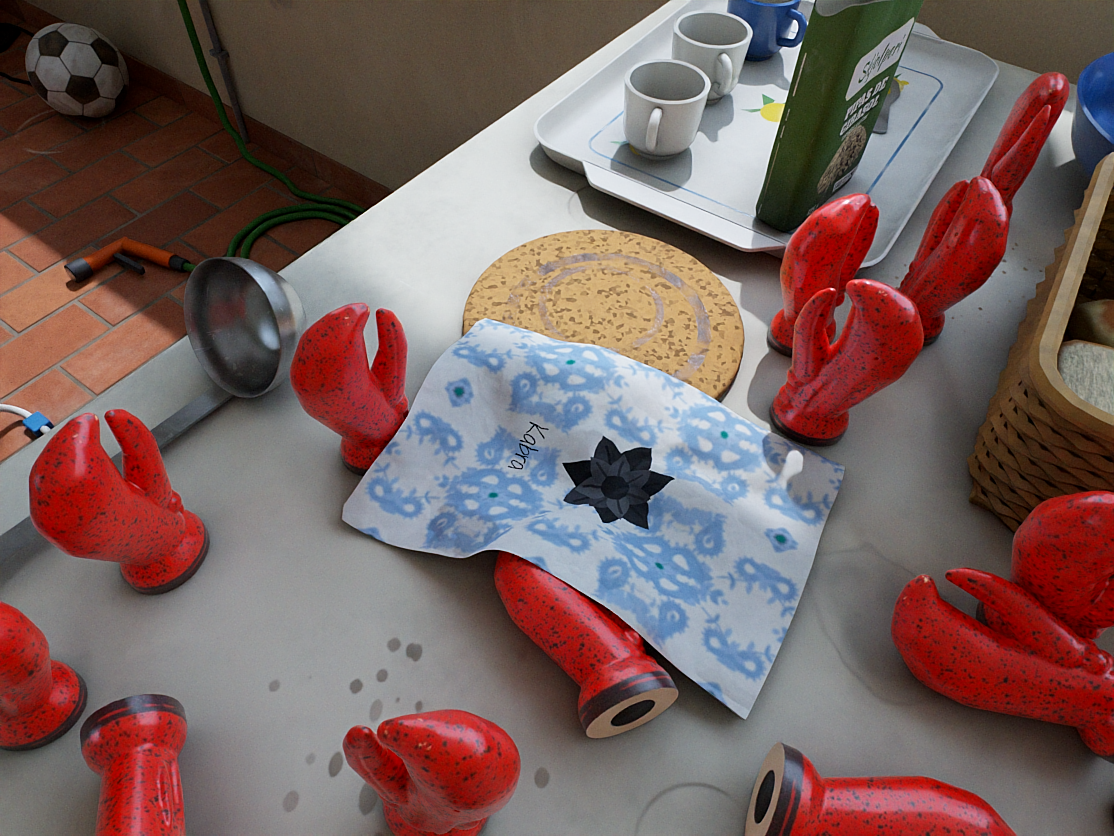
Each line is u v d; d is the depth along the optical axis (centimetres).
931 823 31.4
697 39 70.1
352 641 38.7
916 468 46.2
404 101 148.5
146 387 48.4
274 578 40.7
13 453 133.4
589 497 44.1
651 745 36.0
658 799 34.6
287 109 174.2
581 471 44.7
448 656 38.4
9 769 34.6
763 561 41.0
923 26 76.5
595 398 46.6
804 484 44.2
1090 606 35.2
